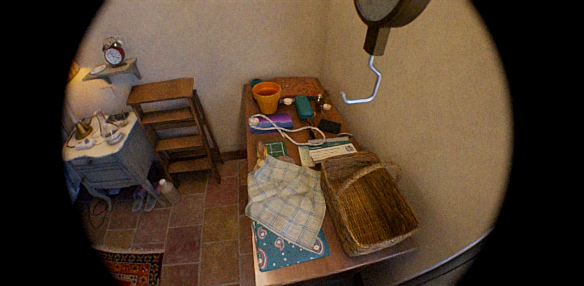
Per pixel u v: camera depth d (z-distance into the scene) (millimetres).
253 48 1164
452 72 414
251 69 1251
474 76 360
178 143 1304
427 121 512
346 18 878
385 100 689
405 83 578
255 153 839
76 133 1029
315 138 878
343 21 911
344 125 977
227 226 1345
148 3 888
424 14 459
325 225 618
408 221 526
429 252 528
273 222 620
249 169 778
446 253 462
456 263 496
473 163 386
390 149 693
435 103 477
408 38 534
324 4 1061
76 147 969
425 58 487
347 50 918
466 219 405
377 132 763
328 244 575
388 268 753
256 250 561
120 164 1085
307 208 646
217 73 1227
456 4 359
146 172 1264
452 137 438
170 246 1224
